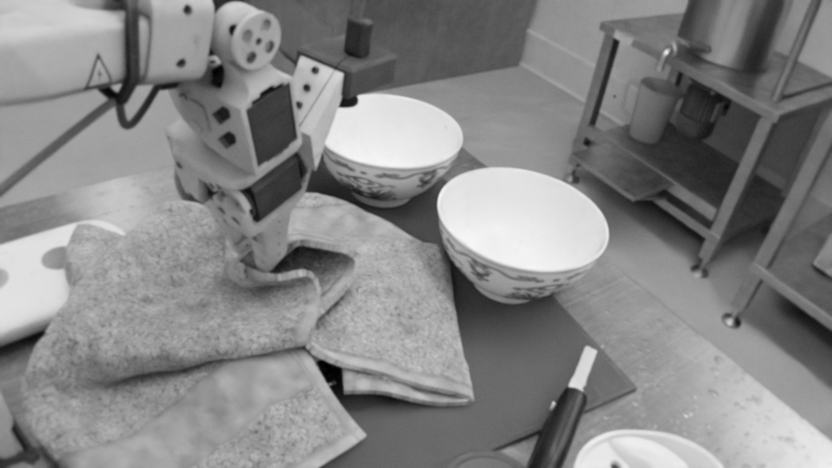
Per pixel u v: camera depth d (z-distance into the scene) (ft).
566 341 1.493
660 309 1.638
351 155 1.909
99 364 1.150
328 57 1.023
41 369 1.114
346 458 1.184
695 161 7.378
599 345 1.512
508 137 8.351
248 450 1.127
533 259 1.655
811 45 6.681
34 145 6.989
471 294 1.585
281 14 9.140
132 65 0.726
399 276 1.480
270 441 1.133
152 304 1.246
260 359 1.209
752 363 5.577
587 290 1.666
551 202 1.681
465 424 1.277
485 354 1.434
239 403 1.154
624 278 1.723
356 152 1.923
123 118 0.804
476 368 1.399
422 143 1.935
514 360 1.429
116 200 1.731
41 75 0.625
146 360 1.155
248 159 0.949
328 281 1.355
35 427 1.078
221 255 1.407
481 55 9.692
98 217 1.665
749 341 5.806
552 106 9.260
